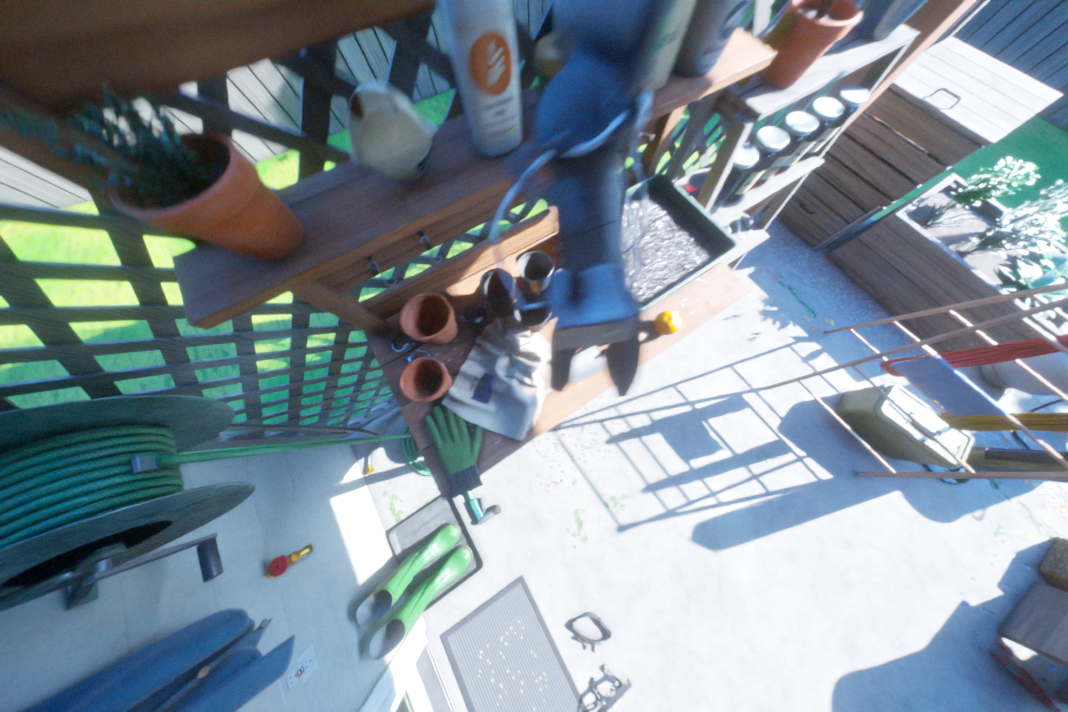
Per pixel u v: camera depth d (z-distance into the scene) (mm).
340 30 285
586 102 173
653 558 1302
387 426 1485
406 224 361
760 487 1405
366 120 294
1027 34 2269
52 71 221
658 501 1380
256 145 2034
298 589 863
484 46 286
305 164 409
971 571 1297
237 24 250
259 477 948
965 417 1128
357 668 888
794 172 1047
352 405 1176
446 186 382
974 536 1344
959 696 1153
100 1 210
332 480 1217
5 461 414
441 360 709
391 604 951
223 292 324
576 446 1461
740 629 1219
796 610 1242
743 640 1206
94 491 440
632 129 176
